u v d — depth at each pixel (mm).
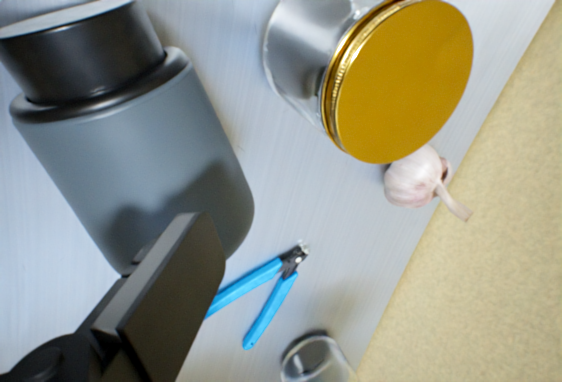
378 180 336
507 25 303
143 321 73
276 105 256
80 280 266
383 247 391
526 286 324
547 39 315
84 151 150
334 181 315
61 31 137
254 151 267
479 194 356
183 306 86
